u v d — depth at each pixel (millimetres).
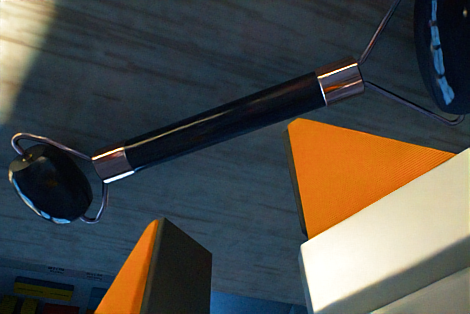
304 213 56
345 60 111
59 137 134
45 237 165
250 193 155
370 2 112
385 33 118
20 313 1561
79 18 110
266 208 161
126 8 109
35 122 130
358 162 56
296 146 71
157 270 80
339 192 54
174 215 161
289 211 163
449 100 112
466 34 97
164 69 121
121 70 120
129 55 118
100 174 125
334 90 110
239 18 112
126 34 114
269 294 200
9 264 1496
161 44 116
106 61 118
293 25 115
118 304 76
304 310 1798
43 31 112
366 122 137
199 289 86
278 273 189
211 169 147
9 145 135
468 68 103
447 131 142
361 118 136
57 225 161
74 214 132
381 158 53
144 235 90
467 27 96
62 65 118
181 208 158
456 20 96
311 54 120
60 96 125
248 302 1944
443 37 100
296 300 205
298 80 113
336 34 117
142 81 123
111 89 124
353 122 137
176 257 87
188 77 123
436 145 145
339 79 109
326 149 64
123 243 170
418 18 103
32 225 160
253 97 116
